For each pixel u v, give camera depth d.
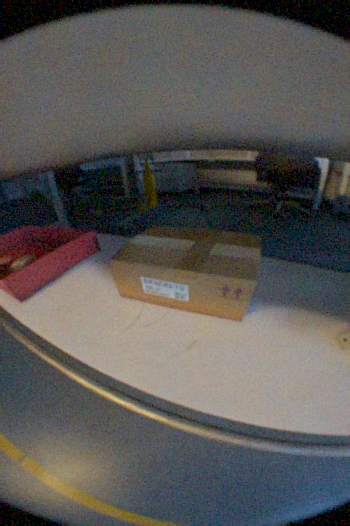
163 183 2.415
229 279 0.354
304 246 1.117
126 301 0.518
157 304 0.496
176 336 0.411
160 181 2.428
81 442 0.287
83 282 0.603
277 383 0.286
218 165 2.590
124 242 0.854
